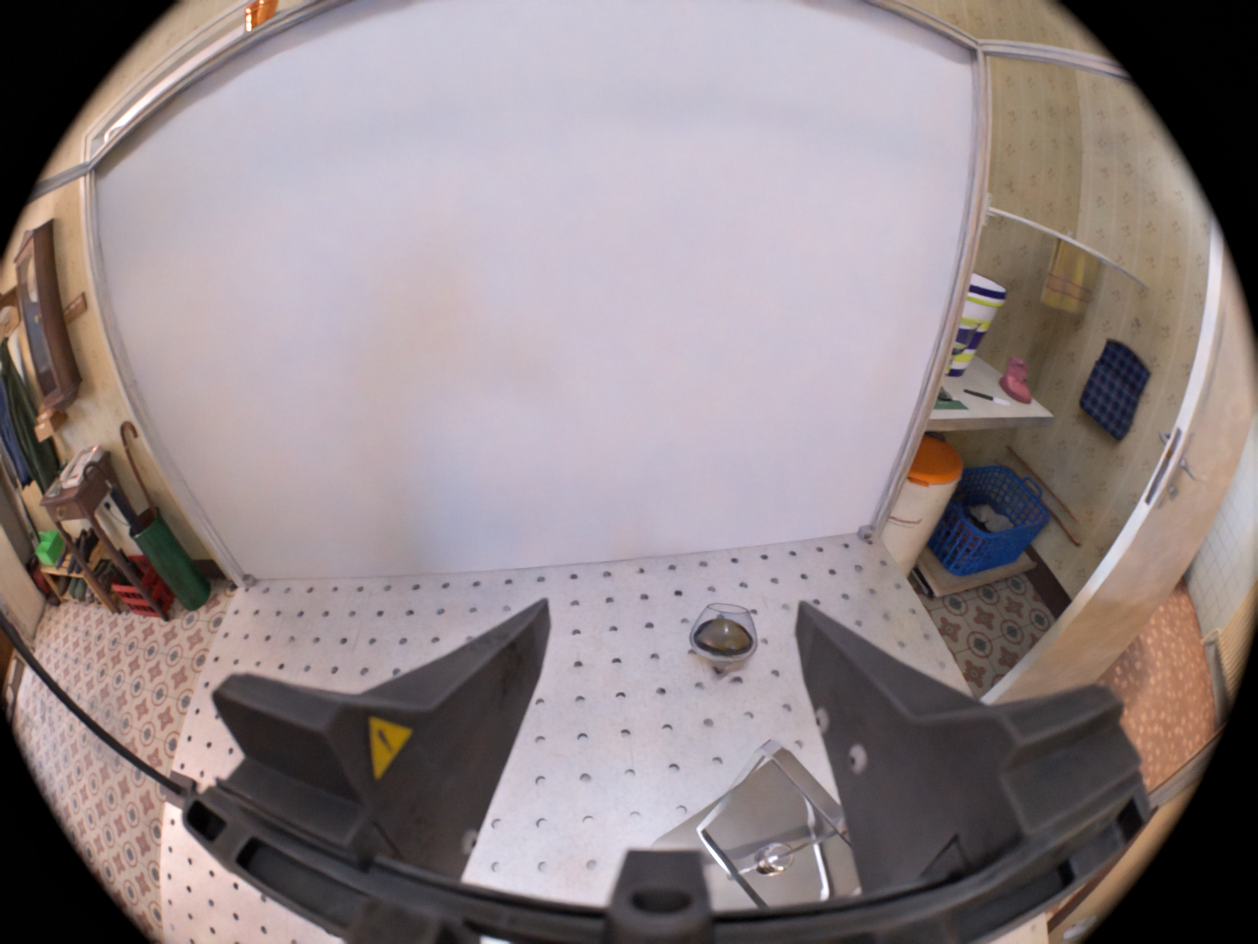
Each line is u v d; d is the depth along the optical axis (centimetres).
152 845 59.0
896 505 117.6
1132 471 91.7
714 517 68.5
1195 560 110.2
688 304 47.7
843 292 47.8
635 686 55.3
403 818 5.9
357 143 32.6
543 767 47.0
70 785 49.9
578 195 39.5
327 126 30.6
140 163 23.5
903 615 60.7
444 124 33.2
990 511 149.8
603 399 54.2
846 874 33.6
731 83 33.0
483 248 41.7
